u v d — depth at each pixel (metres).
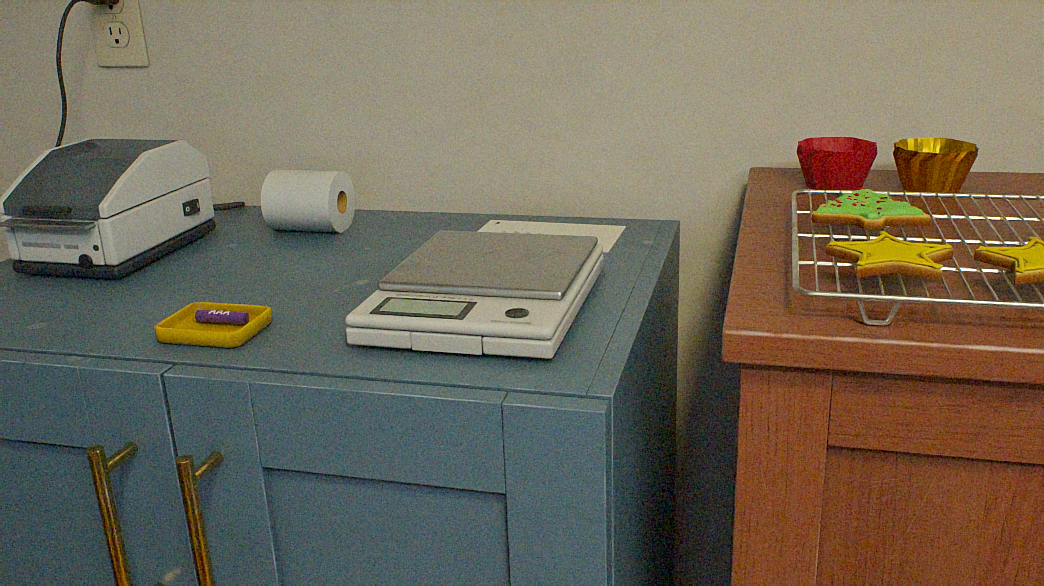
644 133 1.020
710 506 1.153
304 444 0.685
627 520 0.735
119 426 0.723
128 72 1.152
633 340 0.718
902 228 0.691
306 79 1.097
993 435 0.568
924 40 0.921
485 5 1.016
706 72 0.982
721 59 0.974
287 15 1.076
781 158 0.992
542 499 0.649
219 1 1.091
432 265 0.790
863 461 0.602
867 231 0.687
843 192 0.799
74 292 0.869
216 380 0.685
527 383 0.654
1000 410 0.562
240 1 1.084
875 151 0.873
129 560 0.769
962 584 0.614
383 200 1.124
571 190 1.062
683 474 1.147
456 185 1.094
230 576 0.747
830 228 0.697
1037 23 0.892
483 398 0.639
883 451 0.597
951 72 0.924
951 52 0.918
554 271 0.764
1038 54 0.900
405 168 1.103
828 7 0.932
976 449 0.573
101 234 0.875
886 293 0.624
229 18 1.095
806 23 0.942
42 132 1.212
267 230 1.042
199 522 0.681
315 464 0.688
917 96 0.939
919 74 0.932
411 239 0.990
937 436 0.577
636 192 1.044
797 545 0.625
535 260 0.793
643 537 0.846
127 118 1.174
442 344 0.697
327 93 1.096
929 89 0.934
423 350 0.703
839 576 0.634
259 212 1.116
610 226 1.005
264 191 1.008
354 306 0.808
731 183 1.014
